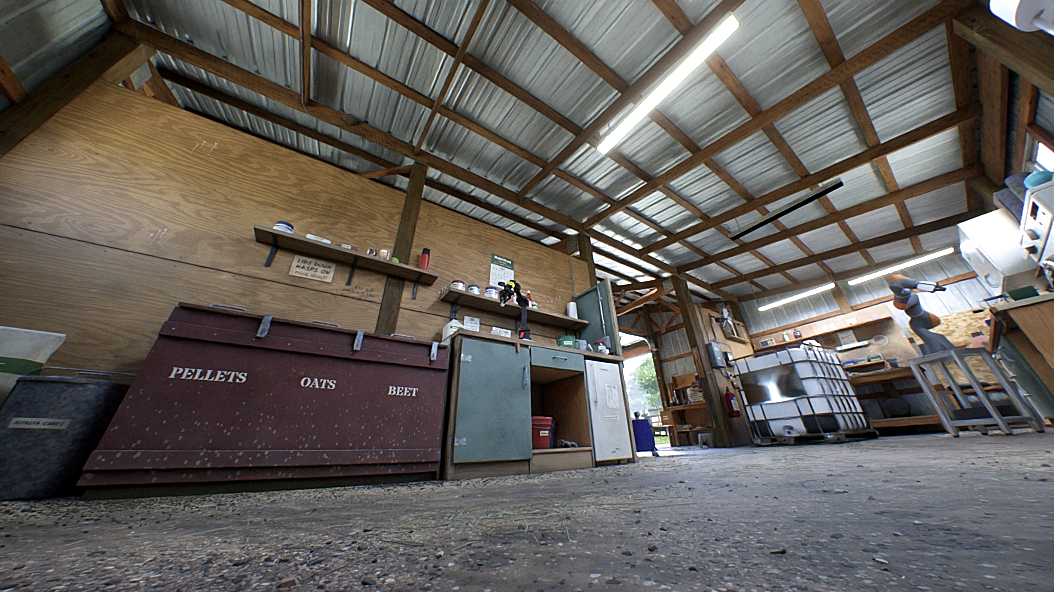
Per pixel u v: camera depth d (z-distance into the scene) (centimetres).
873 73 234.8
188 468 115.5
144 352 156.3
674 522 64.2
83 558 46.4
